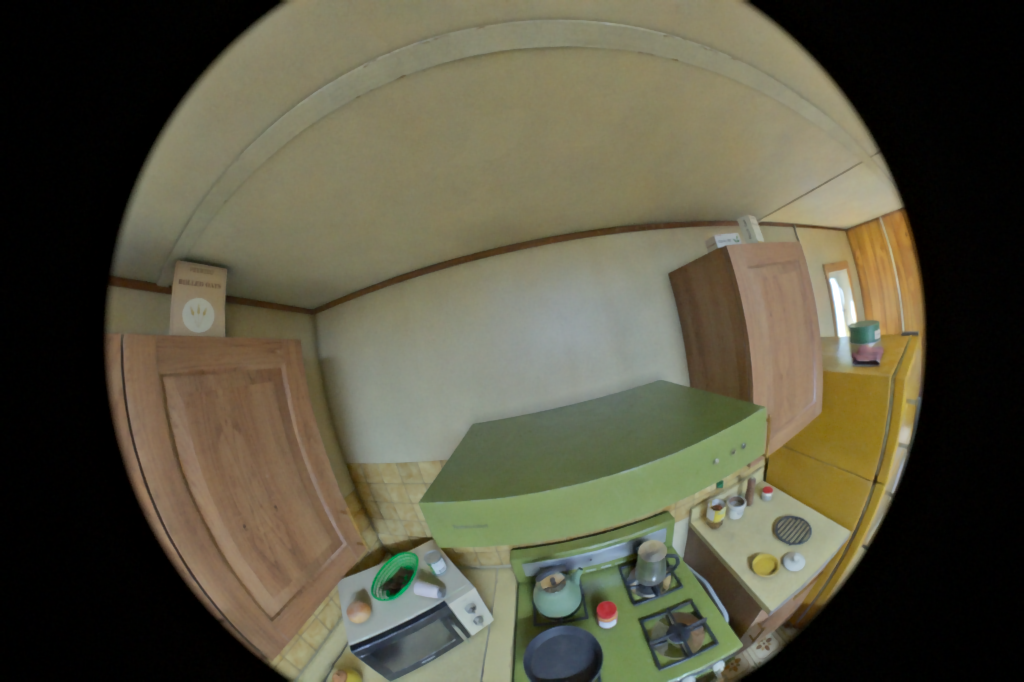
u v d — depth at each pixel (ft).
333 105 0.523
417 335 2.784
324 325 2.872
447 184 1.391
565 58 0.576
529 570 2.341
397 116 0.742
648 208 2.176
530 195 1.745
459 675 0.849
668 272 2.640
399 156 1.008
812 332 1.461
